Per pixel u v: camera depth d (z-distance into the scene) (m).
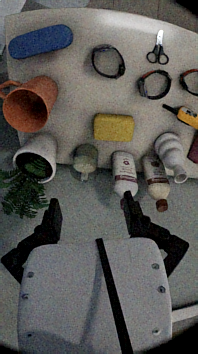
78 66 0.365
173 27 0.248
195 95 0.341
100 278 0.088
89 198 0.530
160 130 0.465
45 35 0.269
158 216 0.487
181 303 0.286
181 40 0.266
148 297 0.071
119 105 0.430
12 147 0.689
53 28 0.257
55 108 0.457
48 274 0.095
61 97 0.431
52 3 0.712
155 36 0.278
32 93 0.423
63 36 0.270
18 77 0.393
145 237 0.125
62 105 0.449
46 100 0.318
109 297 0.071
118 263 0.096
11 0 0.278
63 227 0.458
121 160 0.506
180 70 0.325
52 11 0.260
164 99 0.394
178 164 0.405
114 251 0.107
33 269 0.100
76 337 0.054
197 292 0.298
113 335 0.053
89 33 0.300
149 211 0.500
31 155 0.446
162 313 0.059
